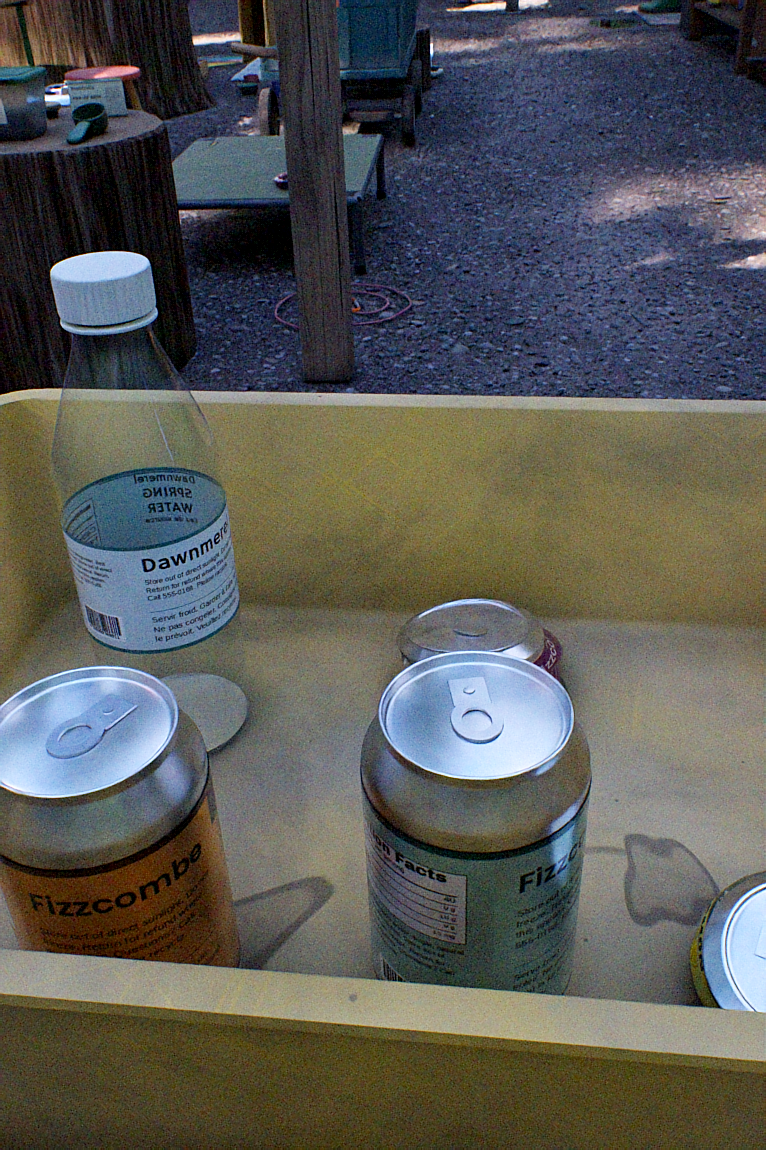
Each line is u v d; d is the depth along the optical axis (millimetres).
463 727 289
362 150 2860
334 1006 223
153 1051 255
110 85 1928
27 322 1855
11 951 238
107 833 274
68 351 1894
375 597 532
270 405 491
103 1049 257
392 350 2108
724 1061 212
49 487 523
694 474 482
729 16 5200
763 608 509
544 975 315
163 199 1905
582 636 519
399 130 4053
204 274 2580
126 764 282
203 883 307
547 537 505
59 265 363
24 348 1879
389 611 534
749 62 4141
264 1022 223
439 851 278
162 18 4273
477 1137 265
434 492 501
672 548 500
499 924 292
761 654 503
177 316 2011
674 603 514
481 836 273
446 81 5058
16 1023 254
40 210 1754
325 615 538
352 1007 223
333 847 409
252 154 2864
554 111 4267
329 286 1868
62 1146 300
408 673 308
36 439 512
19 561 517
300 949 370
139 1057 258
